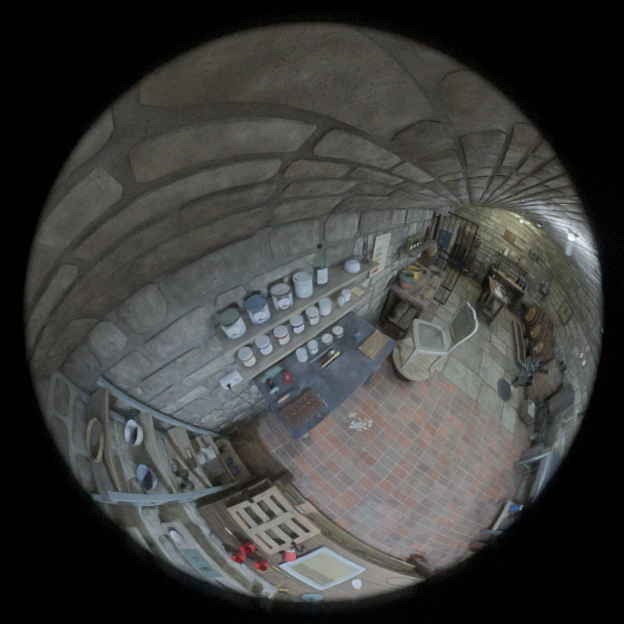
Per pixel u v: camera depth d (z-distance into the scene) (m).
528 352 1.623
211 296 0.685
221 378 0.976
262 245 0.726
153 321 0.500
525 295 2.110
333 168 0.366
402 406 1.706
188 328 0.651
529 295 2.091
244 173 0.258
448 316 2.780
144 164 0.077
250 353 0.850
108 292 0.240
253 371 0.875
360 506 0.860
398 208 1.336
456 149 0.227
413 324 1.654
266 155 0.235
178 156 0.111
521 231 1.701
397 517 0.639
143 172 0.088
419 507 0.657
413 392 1.820
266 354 0.960
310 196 0.553
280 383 1.195
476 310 2.860
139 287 0.389
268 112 0.116
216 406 1.106
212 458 0.911
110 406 0.356
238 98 0.065
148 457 0.343
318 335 1.562
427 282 2.217
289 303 0.816
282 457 1.355
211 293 0.678
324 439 1.515
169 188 0.165
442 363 2.057
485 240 3.034
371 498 0.918
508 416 1.006
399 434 1.452
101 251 0.133
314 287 0.959
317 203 0.628
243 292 0.784
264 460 1.313
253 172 0.269
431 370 1.641
